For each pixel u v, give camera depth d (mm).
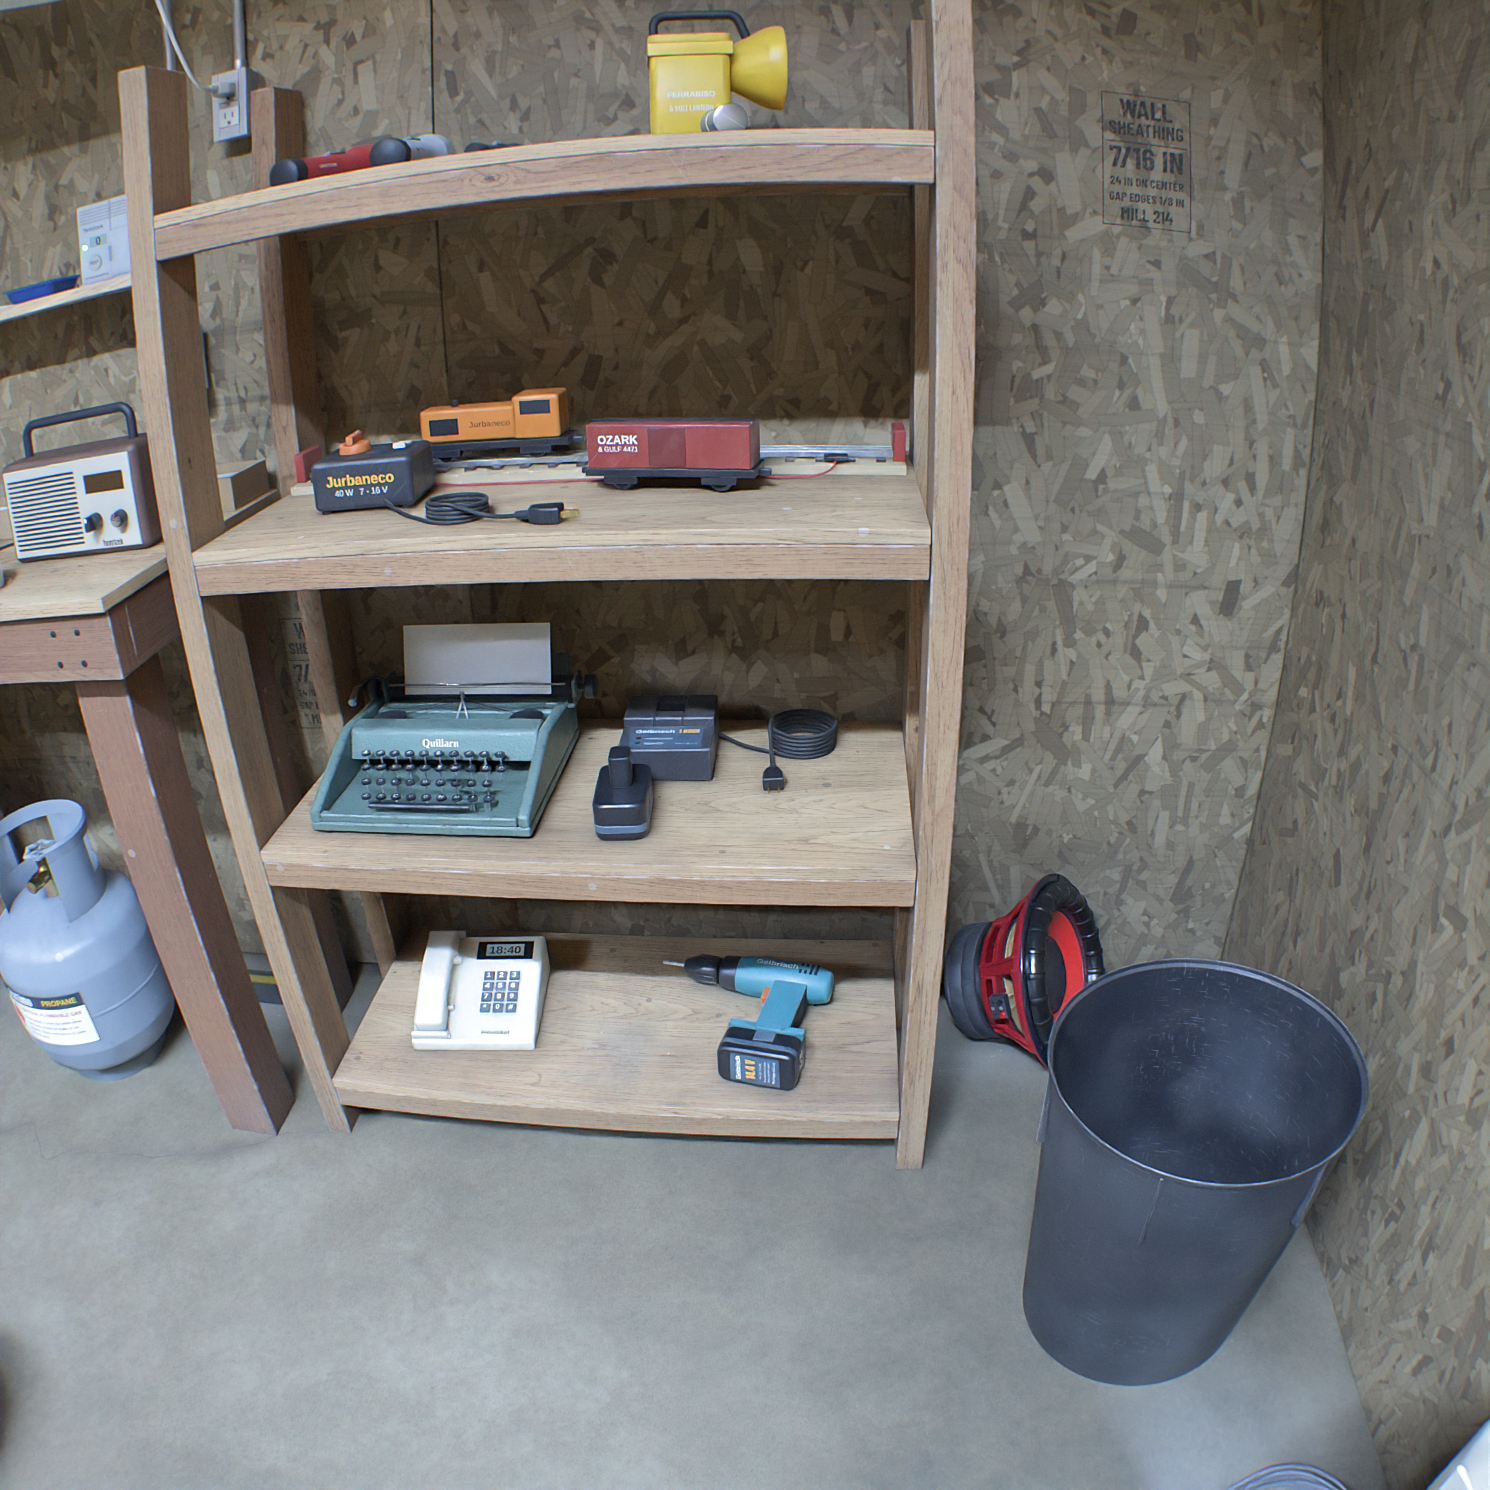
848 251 1335
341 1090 1513
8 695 1722
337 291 1383
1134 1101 1304
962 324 985
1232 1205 927
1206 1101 1279
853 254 1337
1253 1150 1238
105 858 1875
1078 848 1727
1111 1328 1085
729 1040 1495
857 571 1108
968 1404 1143
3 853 1514
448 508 1144
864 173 923
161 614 1217
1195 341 1351
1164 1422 1081
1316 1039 1131
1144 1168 942
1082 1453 1058
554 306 1388
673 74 1007
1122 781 1667
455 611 1603
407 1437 1086
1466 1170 921
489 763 1482
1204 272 1304
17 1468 956
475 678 1508
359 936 1905
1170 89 1187
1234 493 1445
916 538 1088
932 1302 1291
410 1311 1267
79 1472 961
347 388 1450
